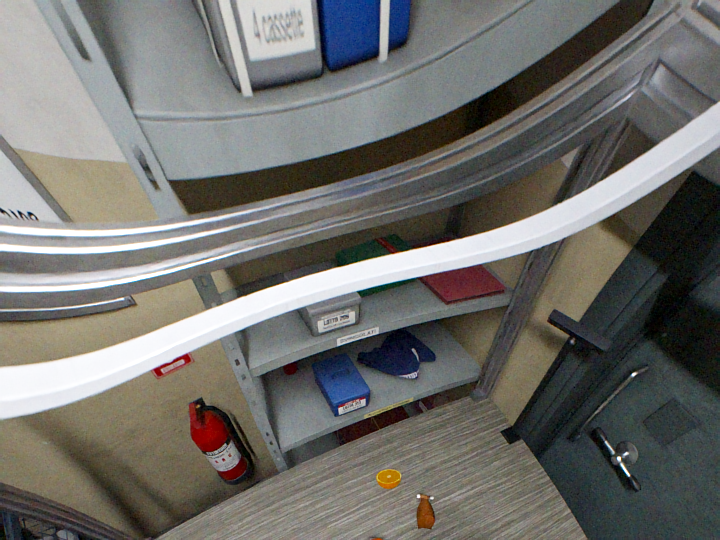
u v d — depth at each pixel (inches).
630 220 23.81
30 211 23.87
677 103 19.31
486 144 17.18
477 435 45.04
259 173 26.06
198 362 39.23
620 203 15.22
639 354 30.45
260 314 11.72
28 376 10.21
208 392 44.96
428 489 42.25
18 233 13.19
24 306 13.93
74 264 13.40
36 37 21.10
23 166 22.74
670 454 31.85
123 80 14.35
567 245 27.54
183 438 50.38
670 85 19.45
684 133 15.67
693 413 28.60
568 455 48.04
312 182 27.83
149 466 51.11
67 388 10.23
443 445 44.28
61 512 24.85
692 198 21.45
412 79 16.66
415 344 47.45
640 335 29.20
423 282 32.78
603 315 27.05
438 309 31.39
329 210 15.56
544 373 37.87
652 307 25.99
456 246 13.43
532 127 17.69
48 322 28.27
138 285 14.56
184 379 40.38
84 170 23.46
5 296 13.63
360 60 16.16
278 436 42.42
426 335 49.25
